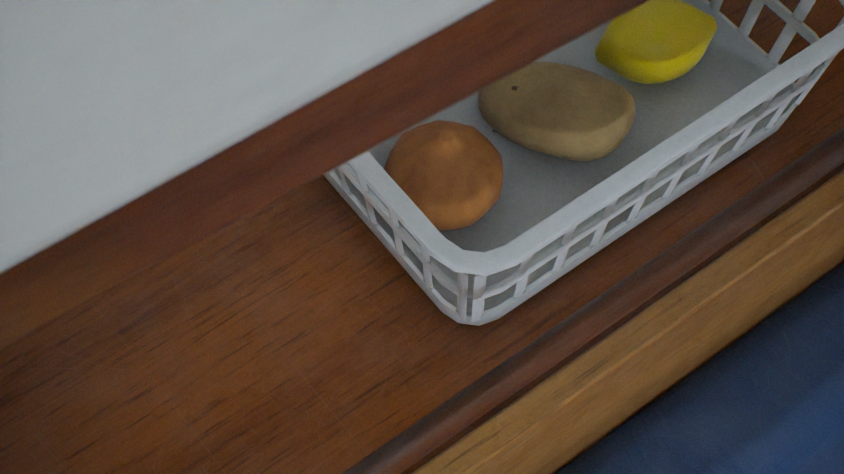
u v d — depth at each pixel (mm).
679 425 917
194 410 822
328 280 869
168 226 353
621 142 894
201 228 363
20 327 348
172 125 293
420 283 851
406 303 861
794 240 870
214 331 849
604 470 901
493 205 895
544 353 737
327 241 884
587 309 752
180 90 281
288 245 882
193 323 852
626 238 888
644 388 902
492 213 891
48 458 805
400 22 321
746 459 900
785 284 940
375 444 813
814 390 925
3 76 236
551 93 879
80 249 338
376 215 889
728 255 861
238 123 313
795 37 975
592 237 883
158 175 313
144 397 826
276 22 282
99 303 858
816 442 919
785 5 990
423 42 358
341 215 894
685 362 921
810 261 937
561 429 845
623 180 755
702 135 771
